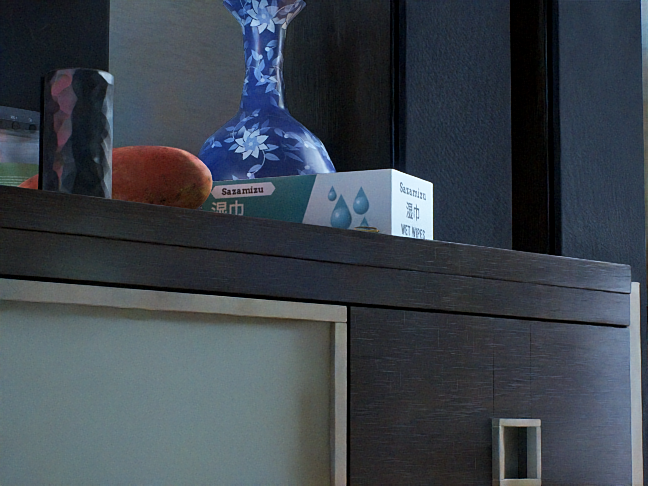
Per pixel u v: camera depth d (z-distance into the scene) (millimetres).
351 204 1527
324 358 1362
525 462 1545
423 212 1577
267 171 1862
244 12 1948
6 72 1829
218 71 2195
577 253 2221
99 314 1198
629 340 1670
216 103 2188
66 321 1177
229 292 1284
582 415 1603
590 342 1622
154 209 1235
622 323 1664
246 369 1298
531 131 2240
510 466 1542
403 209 1533
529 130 2242
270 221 1321
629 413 1660
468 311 1491
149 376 1227
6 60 1830
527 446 1540
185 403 1250
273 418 1315
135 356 1219
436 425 1447
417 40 2043
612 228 2289
